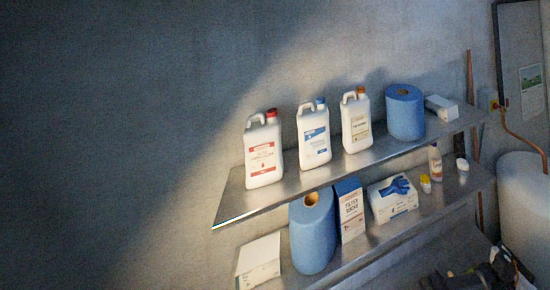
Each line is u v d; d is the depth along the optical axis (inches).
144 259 28.37
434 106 42.83
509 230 45.07
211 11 32.31
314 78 37.83
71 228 25.96
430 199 37.80
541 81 63.06
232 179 30.25
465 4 52.62
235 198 27.16
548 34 62.72
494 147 54.63
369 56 42.11
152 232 28.78
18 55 24.87
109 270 27.07
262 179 28.43
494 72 55.69
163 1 30.16
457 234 46.47
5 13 24.61
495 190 54.18
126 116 28.23
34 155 25.05
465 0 52.67
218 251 31.51
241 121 33.27
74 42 26.65
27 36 25.19
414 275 40.13
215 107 32.04
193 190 30.65
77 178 26.31
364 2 42.13
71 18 26.63
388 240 31.87
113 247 27.29
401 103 35.70
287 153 34.78
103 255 26.92
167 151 29.70
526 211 41.03
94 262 26.59
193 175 30.71
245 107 33.55
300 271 28.57
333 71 39.20
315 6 38.39
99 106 27.29
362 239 32.23
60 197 25.71
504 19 57.99
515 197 42.97
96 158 27.00
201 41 31.68
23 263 24.42
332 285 37.41
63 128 26.01
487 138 53.79
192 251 30.34
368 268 39.78
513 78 58.50
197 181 30.87
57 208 25.58
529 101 60.54
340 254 30.52
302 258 28.42
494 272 30.67
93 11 27.40
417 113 35.81
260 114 29.94
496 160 54.73
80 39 26.86
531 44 62.14
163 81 29.82
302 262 28.45
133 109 28.52
